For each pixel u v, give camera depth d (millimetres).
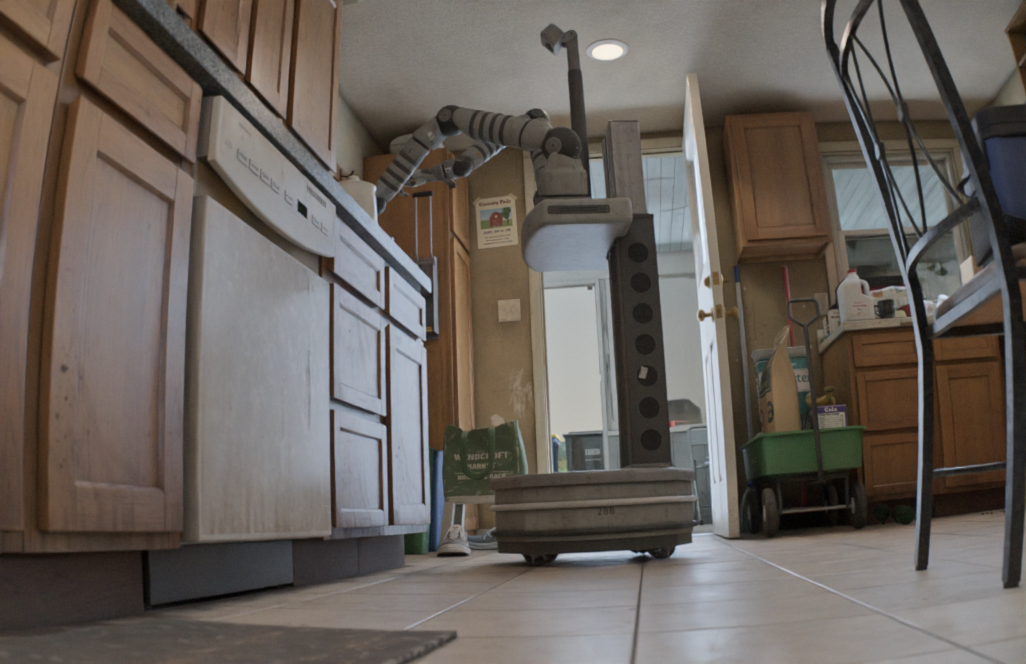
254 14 2333
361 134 4398
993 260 1203
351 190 2464
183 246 1308
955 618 830
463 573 2275
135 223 1180
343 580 2081
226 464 1396
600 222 2565
